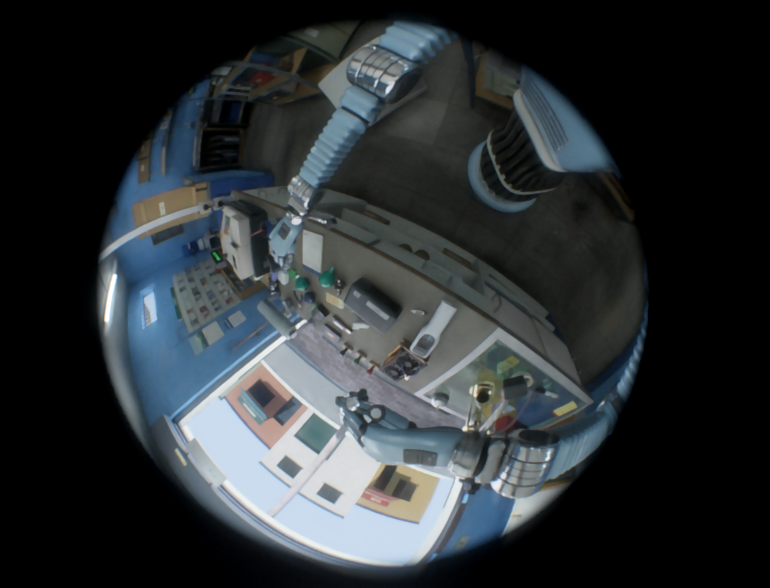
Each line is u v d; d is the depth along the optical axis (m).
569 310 0.789
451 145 0.800
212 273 1.986
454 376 1.745
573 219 0.552
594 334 0.646
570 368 0.399
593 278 0.571
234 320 1.692
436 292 0.442
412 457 0.131
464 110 0.599
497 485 0.064
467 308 0.414
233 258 0.652
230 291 1.871
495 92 0.328
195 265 1.982
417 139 0.880
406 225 1.171
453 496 0.864
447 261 0.863
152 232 0.662
